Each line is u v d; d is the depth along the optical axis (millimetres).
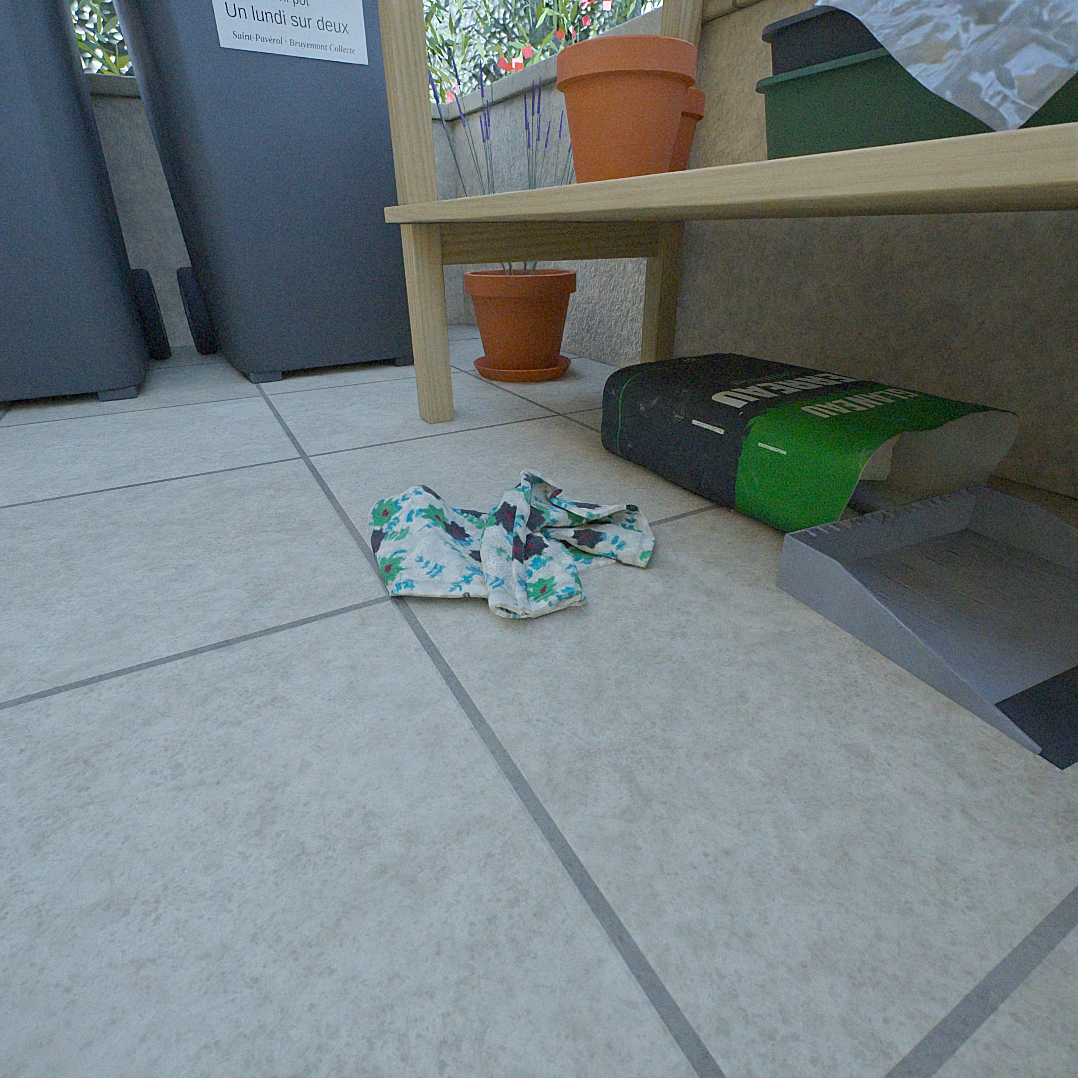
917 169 262
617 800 318
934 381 757
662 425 671
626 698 387
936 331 741
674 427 653
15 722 373
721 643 437
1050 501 656
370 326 1273
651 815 309
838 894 272
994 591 489
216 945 255
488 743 354
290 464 786
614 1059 219
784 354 939
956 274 708
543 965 247
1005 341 681
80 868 287
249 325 1154
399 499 556
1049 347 648
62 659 428
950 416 547
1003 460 710
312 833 302
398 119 767
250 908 269
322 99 1067
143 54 1032
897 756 342
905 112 356
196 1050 222
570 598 468
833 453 502
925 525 561
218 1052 222
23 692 398
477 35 3488
